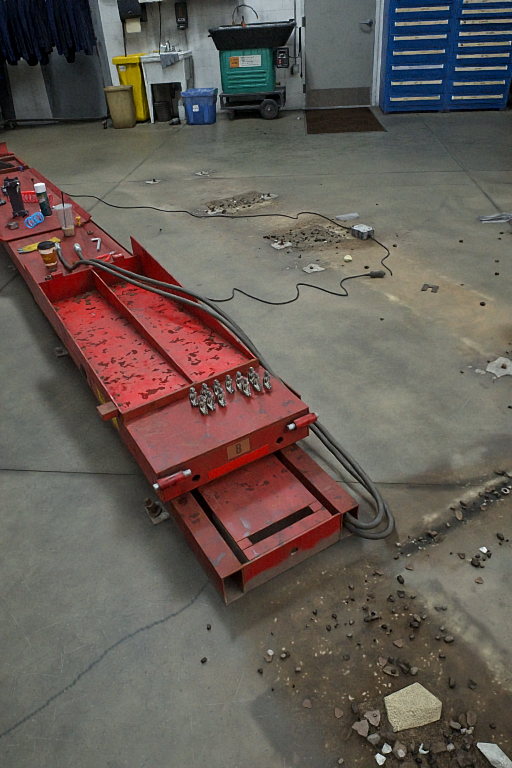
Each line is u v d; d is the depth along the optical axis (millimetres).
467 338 2318
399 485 1649
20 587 1429
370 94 7387
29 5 6572
